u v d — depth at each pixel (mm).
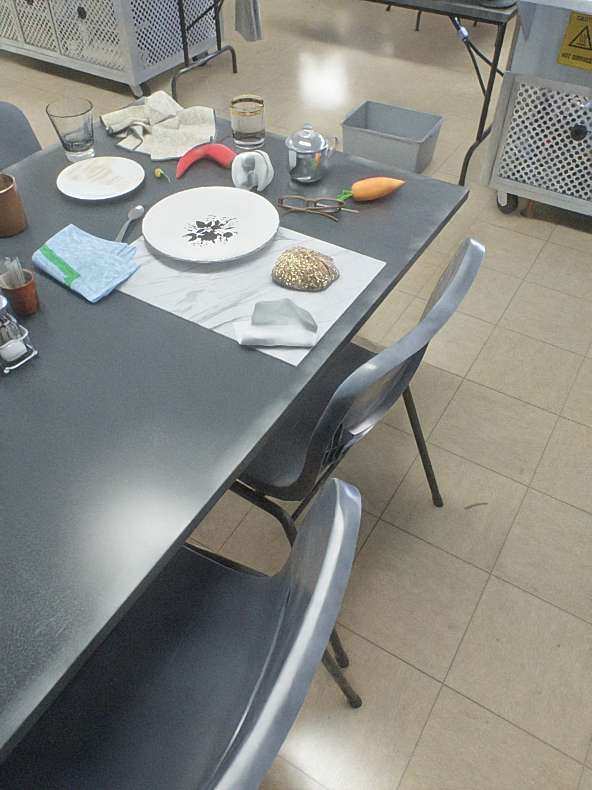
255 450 889
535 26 2146
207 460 862
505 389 1985
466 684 1379
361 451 1813
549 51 2170
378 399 1083
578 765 1274
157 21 3287
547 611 1493
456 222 2638
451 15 2294
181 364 988
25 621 707
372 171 1412
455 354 2092
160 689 948
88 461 859
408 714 1337
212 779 632
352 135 2828
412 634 1453
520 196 2786
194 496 822
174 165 1423
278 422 923
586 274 2399
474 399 1955
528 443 1838
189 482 837
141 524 793
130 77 3246
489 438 1850
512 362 2068
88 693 936
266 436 904
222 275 1142
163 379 966
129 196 1331
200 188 1299
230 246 1190
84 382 960
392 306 2260
